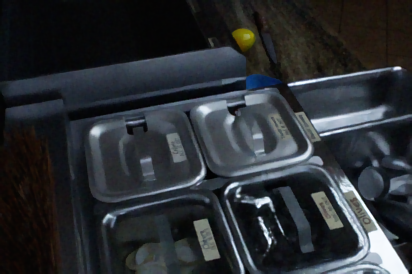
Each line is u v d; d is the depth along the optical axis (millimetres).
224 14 1474
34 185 538
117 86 784
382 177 959
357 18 3262
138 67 771
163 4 1325
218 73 826
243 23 1437
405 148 957
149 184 670
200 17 984
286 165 693
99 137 735
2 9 876
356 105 1102
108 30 1240
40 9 1126
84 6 1328
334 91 1060
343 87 1060
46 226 507
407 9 3361
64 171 642
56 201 600
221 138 737
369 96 1096
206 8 982
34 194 523
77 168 710
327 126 1079
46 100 762
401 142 942
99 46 1186
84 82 761
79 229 606
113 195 643
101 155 709
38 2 1116
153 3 1343
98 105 799
